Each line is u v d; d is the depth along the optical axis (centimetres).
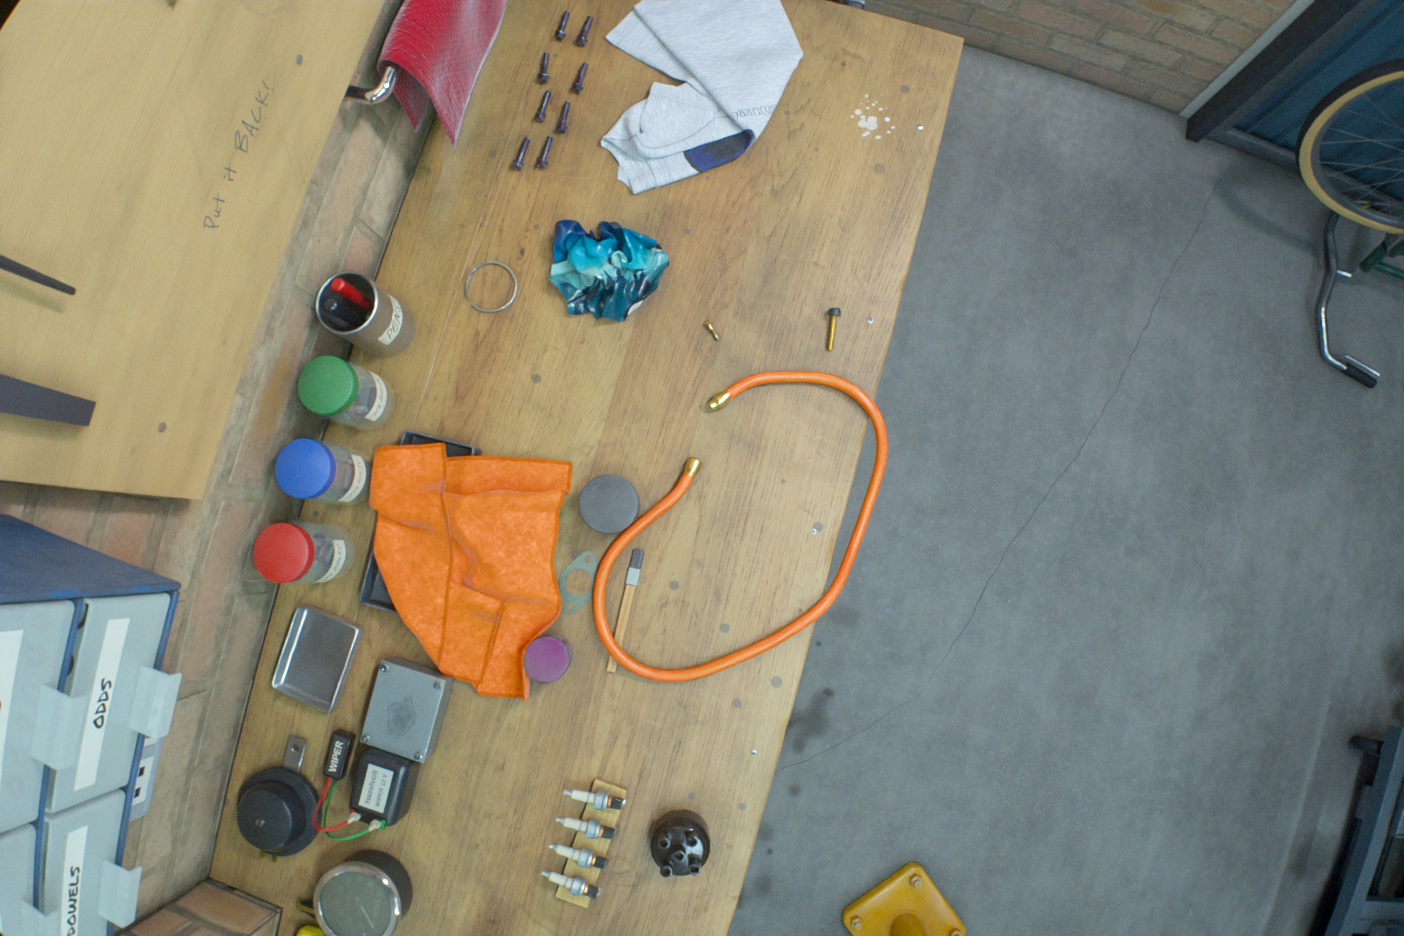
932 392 178.3
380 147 82.4
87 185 43.3
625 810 83.3
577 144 90.3
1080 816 169.3
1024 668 172.5
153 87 45.9
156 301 52.8
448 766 83.9
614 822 82.5
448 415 87.4
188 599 70.5
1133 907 167.1
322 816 83.1
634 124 87.1
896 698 172.1
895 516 175.8
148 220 49.6
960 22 178.6
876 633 173.5
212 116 52.4
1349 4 120.8
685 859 79.3
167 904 76.5
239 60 53.1
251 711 84.5
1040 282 180.5
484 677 84.5
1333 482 175.7
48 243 41.6
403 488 82.9
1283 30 143.0
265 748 84.1
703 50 90.4
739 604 85.3
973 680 172.3
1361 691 170.9
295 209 66.3
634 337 88.1
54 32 35.9
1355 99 117.4
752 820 83.1
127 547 60.2
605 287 83.9
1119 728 171.0
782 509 86.2
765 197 89.5
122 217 47.1
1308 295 180.0
